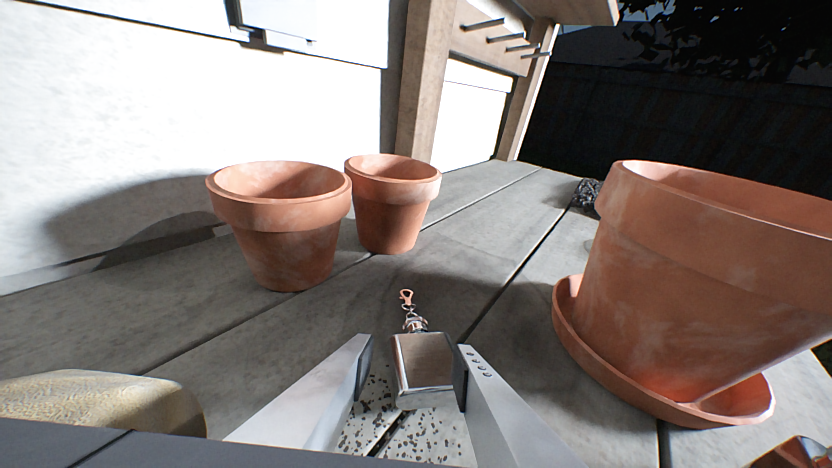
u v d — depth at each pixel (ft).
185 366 0.583
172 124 0.826
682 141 17.014
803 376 0.810
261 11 0.837
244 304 0.750
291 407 0.240
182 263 0.855
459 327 0.787
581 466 0.204
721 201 0.757
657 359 0.611
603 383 0.673
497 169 2.519
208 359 0.603
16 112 0.613
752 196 0.719
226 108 0.918
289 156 1.150
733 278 0.448
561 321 0.751
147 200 0.841
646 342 0.612
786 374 0.807
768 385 0.651
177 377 0.562
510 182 2.201
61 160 0.686
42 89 0.629
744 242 0.428
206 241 0.970
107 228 0.793
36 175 0.664
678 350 0.575
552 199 1.964
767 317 0.468
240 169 0.779
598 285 0.697
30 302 0.663
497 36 1.825
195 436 0.374
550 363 0.723
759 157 15.444
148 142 0.798
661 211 0.509
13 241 0.671
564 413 0.610
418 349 0.607
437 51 1.339
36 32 0.598
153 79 0.762
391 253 1.048
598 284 0.697
